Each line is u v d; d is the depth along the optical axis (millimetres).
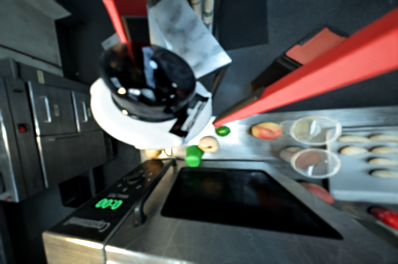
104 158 1251
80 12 1498
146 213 178
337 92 1023
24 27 1167
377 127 288
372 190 320
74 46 1563
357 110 313
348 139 304
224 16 1150
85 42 1521
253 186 254
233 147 389
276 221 157
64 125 917
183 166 353
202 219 164
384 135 293
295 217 172
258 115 365
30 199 1110
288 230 141
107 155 1332
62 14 1351
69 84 1117
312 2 1006
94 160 1138
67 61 1519
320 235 132
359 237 128
